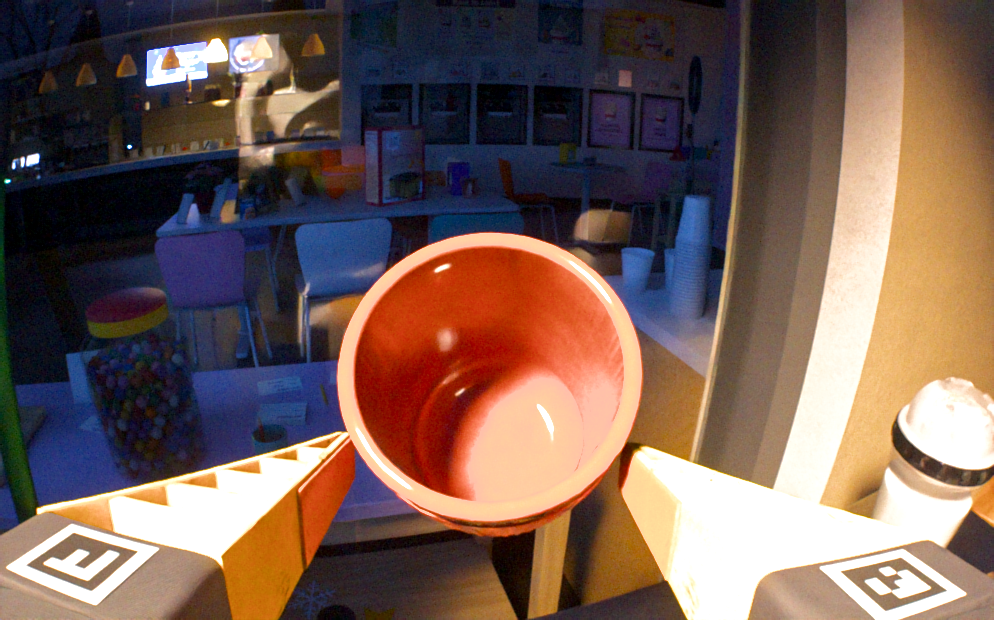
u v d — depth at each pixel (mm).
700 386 952
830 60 448
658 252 5282
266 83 6185
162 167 5918
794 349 551
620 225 6356
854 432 526
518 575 1621
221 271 2303
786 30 472
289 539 101
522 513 129
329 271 2457
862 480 572
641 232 5720
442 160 6650
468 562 1383
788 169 510
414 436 213
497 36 6200
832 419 534
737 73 4221
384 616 1191
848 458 540
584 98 6579
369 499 797
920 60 393
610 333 155
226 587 70
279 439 867
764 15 496
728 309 631
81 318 3400
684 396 1001
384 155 2878
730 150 4491
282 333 3293
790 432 597
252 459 121
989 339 600
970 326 562
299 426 970
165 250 2182
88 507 78
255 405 1027
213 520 83
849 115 469
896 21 381
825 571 68
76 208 5685
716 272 1432
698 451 703
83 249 5315
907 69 390
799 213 504
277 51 7328
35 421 834
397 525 853
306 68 7635
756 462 594
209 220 2717
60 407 938
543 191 6926
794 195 508
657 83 6593
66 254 5135
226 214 2853
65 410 931
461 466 216
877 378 508
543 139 6777
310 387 1107
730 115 4413
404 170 3003
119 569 59
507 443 220
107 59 7101
